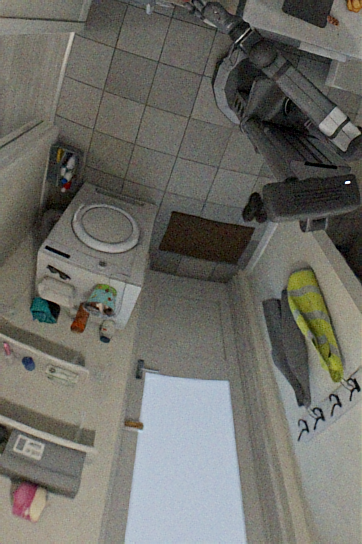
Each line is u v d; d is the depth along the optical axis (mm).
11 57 1919
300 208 423
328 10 1084
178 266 1819
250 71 1662
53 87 1908
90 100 1904
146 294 1510
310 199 436
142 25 1933
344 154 585
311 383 523
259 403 574
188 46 1926
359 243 1750
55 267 1013
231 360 959
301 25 1085
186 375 813
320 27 1080
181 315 1364
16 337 684
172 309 1413
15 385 425
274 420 450
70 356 700
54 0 1410
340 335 630
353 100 1902
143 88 1910
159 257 1825
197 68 1918
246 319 1277
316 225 411
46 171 1774
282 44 1926
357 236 1824
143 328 1162
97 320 986
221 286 1750
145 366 840
